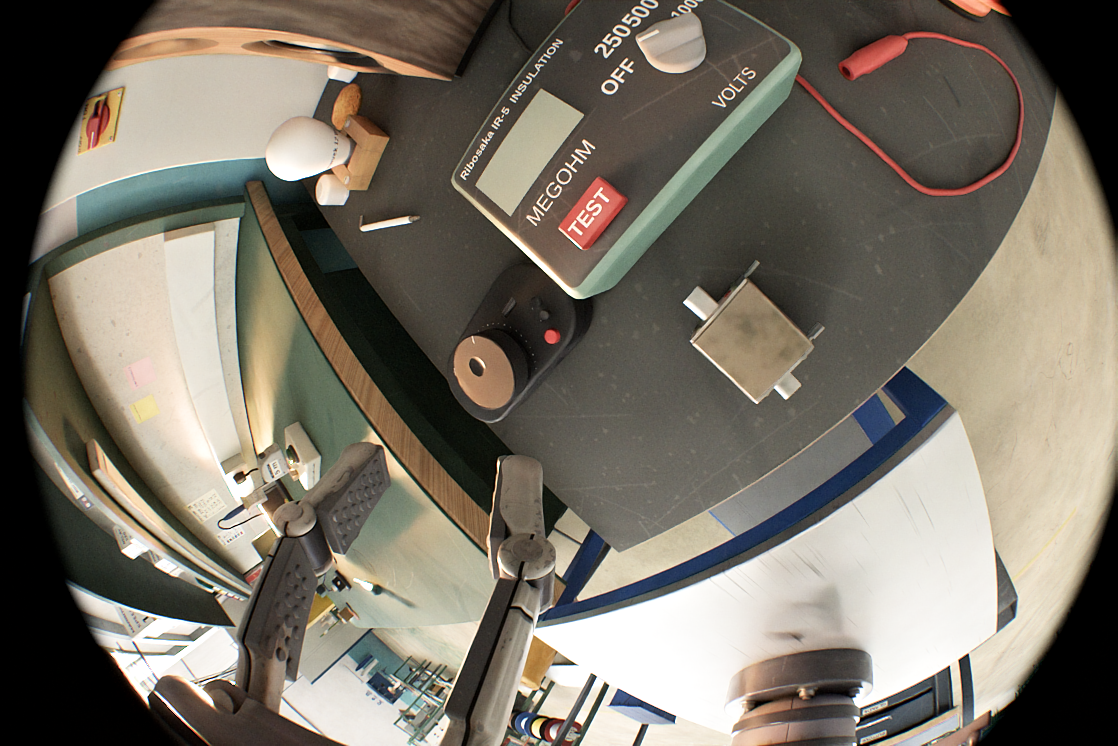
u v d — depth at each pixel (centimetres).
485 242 23.5
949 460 13.5
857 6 7.3
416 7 11.5
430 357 29.5
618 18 10.5
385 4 9.9
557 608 42.1
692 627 27.7
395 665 655.4
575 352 23.3
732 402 19.8
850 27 8.5
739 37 8.9
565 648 39.3
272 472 51.7
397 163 24.7
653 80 11.3
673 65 10.2
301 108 25.6
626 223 14.0
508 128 14.5
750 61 9.3
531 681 160.4
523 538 6.5
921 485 14.9
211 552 70.8
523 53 17.5
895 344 14.3
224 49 6.5
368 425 29.4
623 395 22.8
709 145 11.6
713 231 17.3
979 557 11.8
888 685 18.5
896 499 16.1
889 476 16.1
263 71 16.8
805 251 15.5
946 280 11.5
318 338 30.3
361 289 48.6
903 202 11.7
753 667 25.9
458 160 22.2
